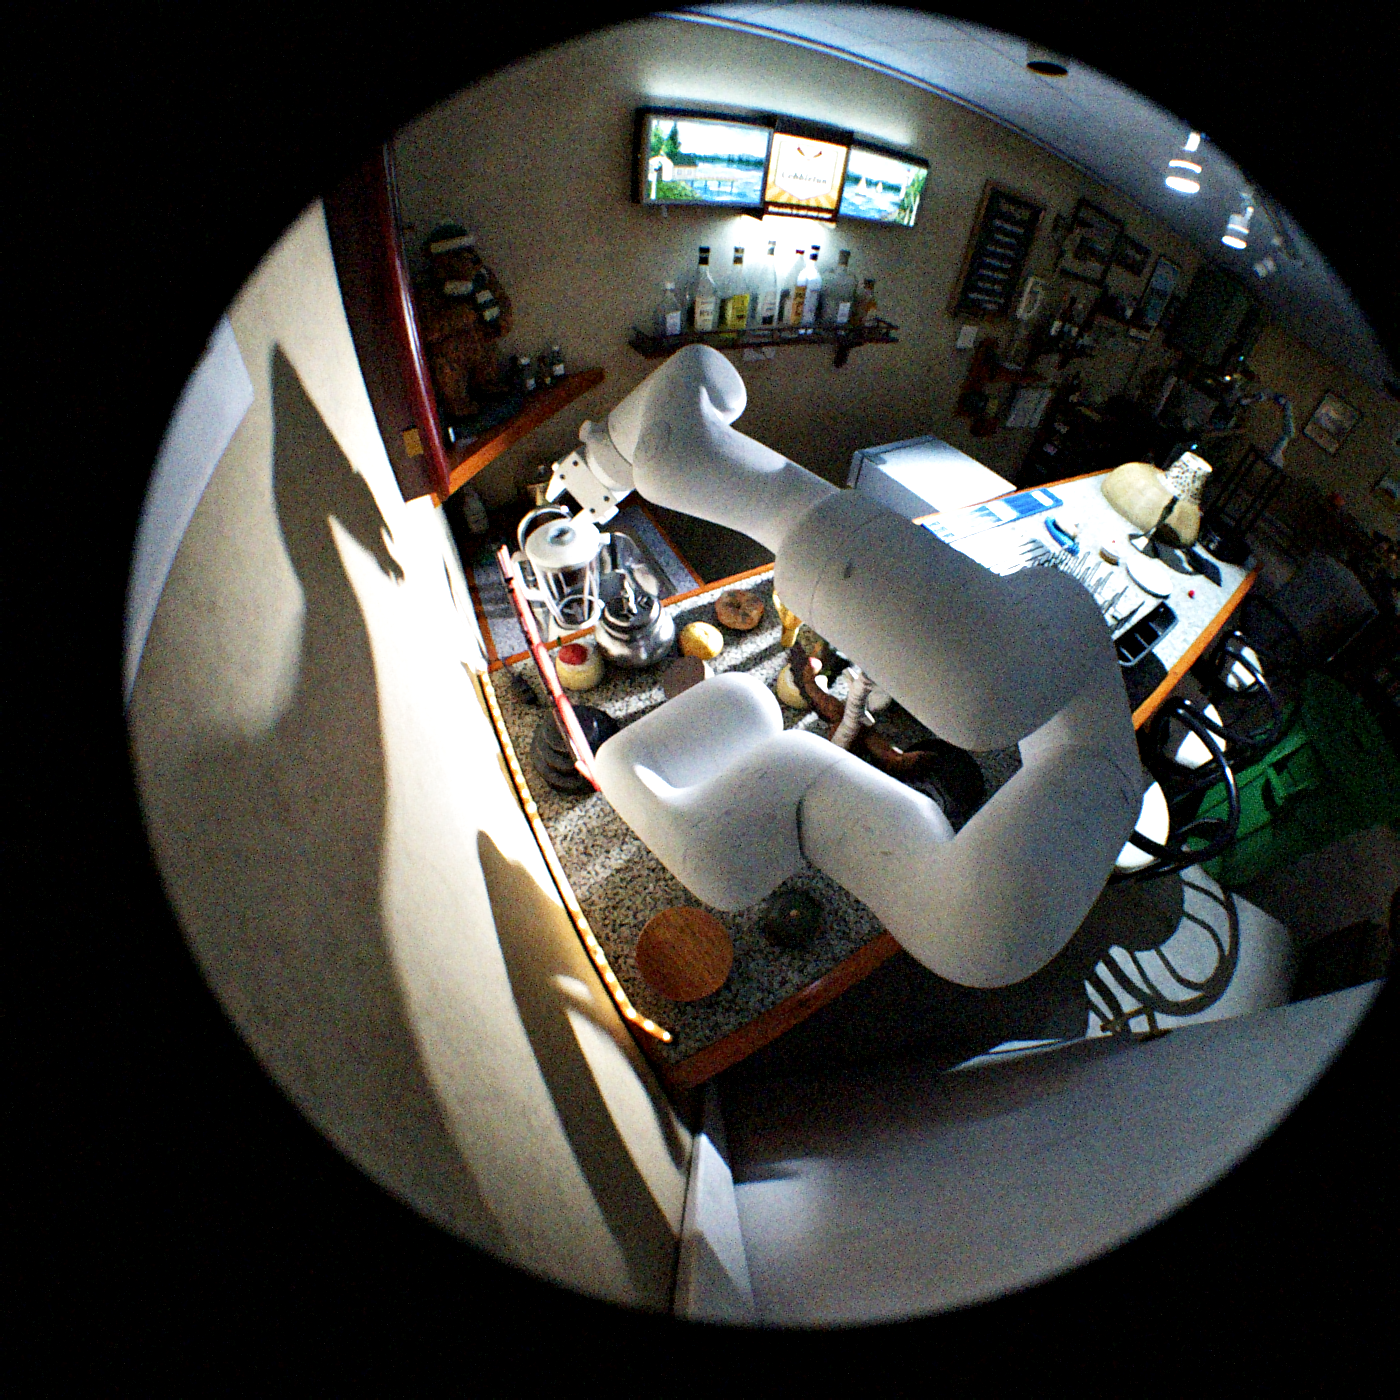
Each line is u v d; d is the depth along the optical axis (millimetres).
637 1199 178
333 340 286
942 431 2488
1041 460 3326
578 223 982
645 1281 116
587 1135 188
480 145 698
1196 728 1050
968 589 227
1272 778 1428
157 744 60
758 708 448
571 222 970
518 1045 189
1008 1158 348
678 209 1085
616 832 656
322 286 255
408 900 166
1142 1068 503
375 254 319
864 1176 379
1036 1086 604
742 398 390
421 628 429
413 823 215
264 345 148
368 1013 98
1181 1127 276
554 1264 85
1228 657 1527
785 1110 767
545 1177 123
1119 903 1719
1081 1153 306
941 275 1710
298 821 111
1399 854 1975
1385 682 2281
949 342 2027
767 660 882
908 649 234
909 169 1194
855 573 251
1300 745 1364
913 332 1882
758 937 599
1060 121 1000
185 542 84
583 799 677
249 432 132
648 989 537
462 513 1405
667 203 988
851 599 253
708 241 1206
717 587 972
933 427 2425
